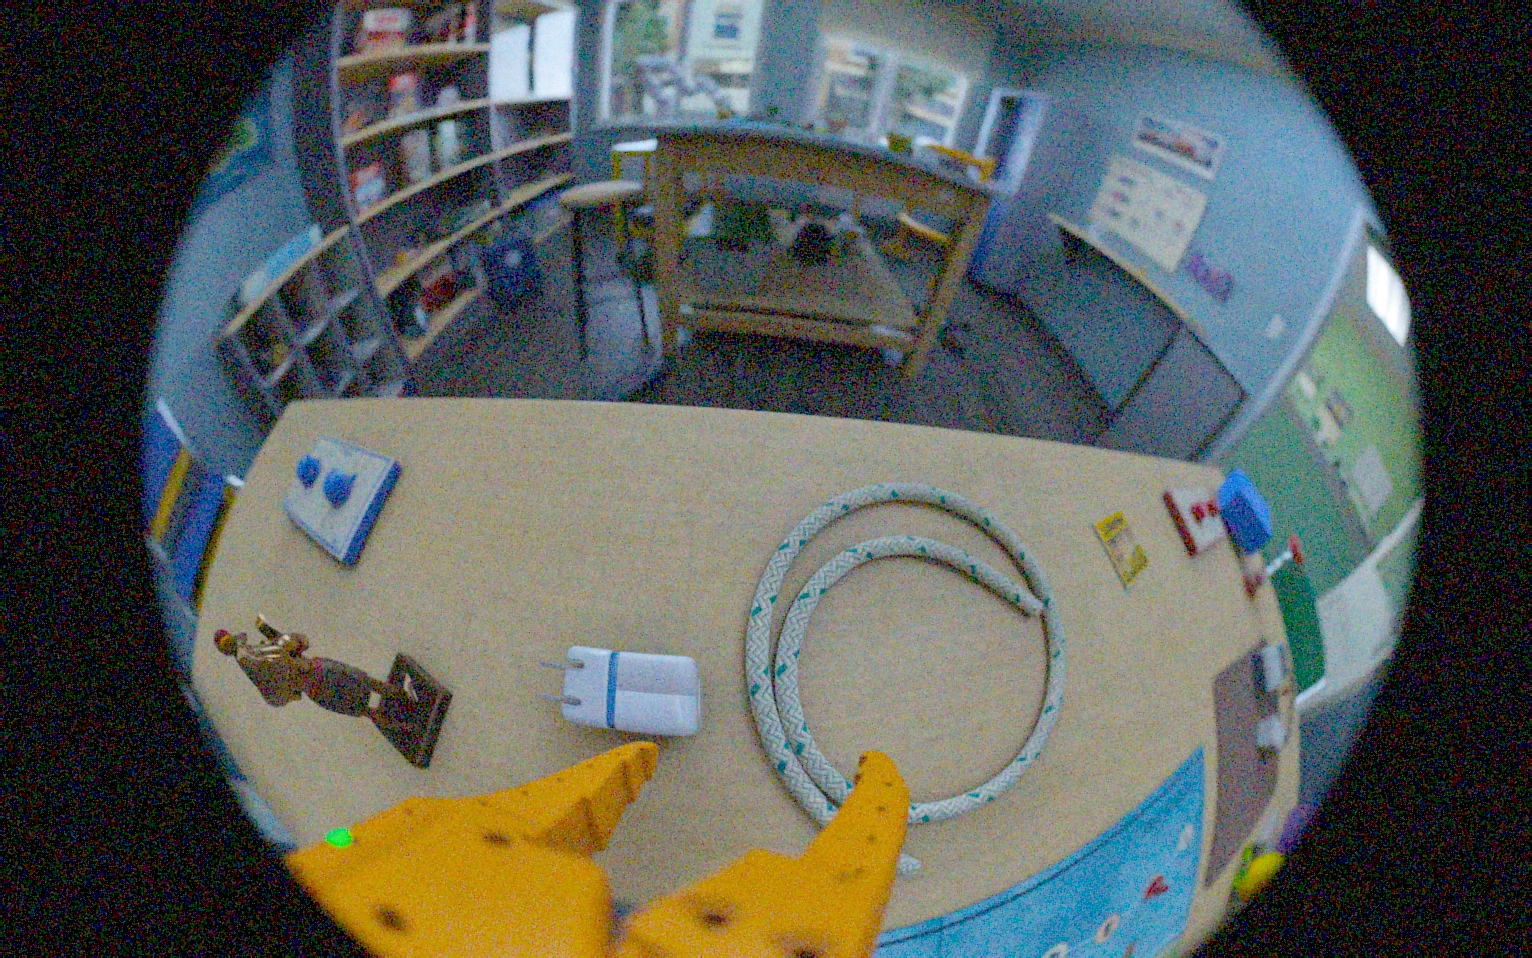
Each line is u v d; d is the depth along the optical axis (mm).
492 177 1301
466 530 159
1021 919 52
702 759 118
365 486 138
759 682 135
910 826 103
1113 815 84
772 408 1339
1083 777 108
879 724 136
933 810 101
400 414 197
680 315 1313
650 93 1302
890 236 3204
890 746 129
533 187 1841
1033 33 1243
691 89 1318
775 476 216
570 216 2362
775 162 893
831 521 202
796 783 109
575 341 1456
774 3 1448
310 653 69
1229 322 796
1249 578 192
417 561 138
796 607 160
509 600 143
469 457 188
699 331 1597
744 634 157
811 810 102
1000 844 90
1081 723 131
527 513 174
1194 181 720
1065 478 255
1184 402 814
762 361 1510
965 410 1521
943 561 191
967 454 253
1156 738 112
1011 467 252
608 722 87
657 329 1573
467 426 203
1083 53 958
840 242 1976
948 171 840
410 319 1106
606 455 208
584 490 190
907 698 144
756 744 125
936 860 89
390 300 1057
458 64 638
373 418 188
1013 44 1445
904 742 130
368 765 55
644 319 1399
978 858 87
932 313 1313
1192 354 740
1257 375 671
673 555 176
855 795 53
